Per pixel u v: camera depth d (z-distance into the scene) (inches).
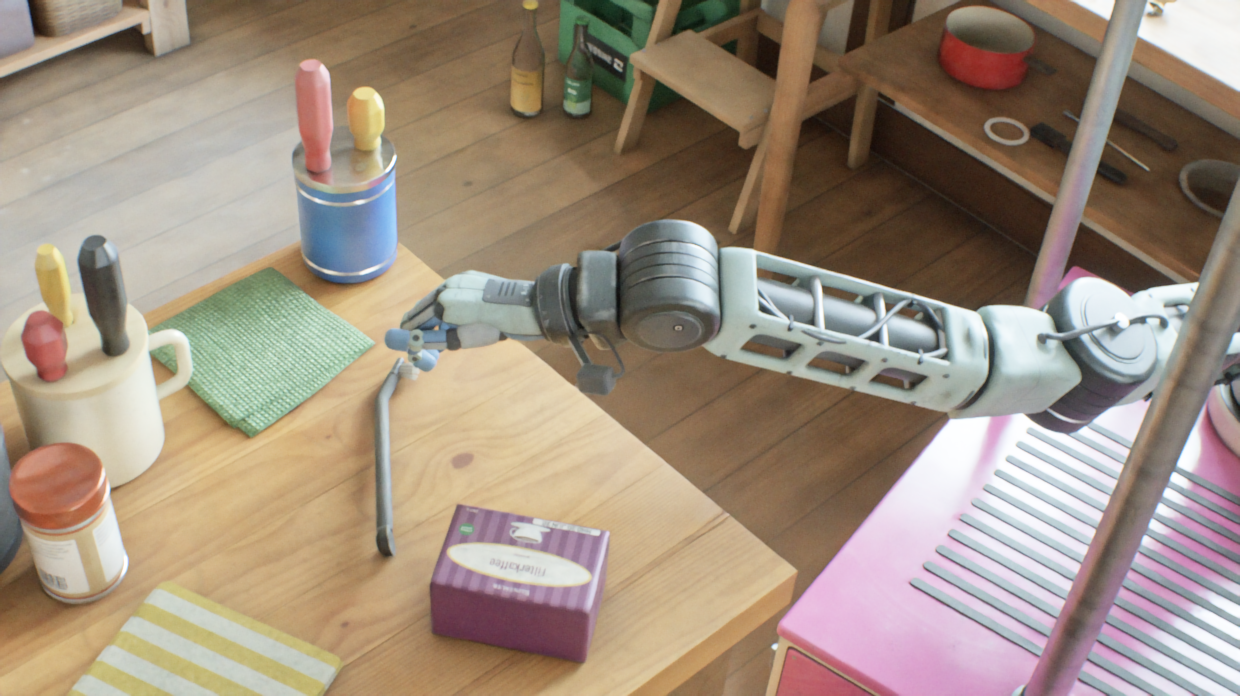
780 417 102.09
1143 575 61.60
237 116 123.84
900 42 103.50
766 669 87.10
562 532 44.15
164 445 48.92
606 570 45.20
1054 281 64.39
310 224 53.66
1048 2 77.16
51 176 116.78
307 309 53.74
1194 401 43.99
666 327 45.85
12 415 49.44
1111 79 57.30
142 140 120.80
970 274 114.40
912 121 120.20
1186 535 63.30
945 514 63.54
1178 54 72.85
